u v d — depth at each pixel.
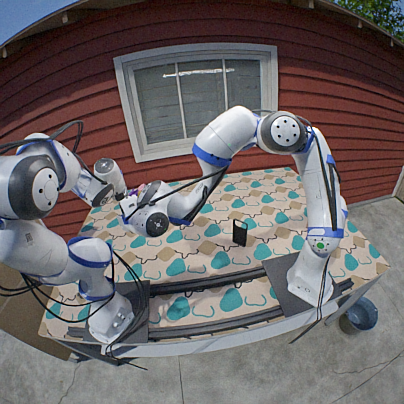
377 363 0.727
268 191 1.363
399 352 0.693
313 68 1.198
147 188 0.528
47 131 1.231
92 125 1.299
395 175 2.108
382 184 2.176
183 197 0.590
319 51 1.096
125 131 1.388
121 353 0.999
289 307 0.602
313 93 1.349
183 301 0.730
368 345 0.885
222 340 1.065
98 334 0.540
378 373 0.657
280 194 1.314
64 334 0.579
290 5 0.845
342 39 0.983
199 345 1.050
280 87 1.303
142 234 0.493
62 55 0.898
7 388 0.606
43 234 0.280
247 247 0.943
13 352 0.945
